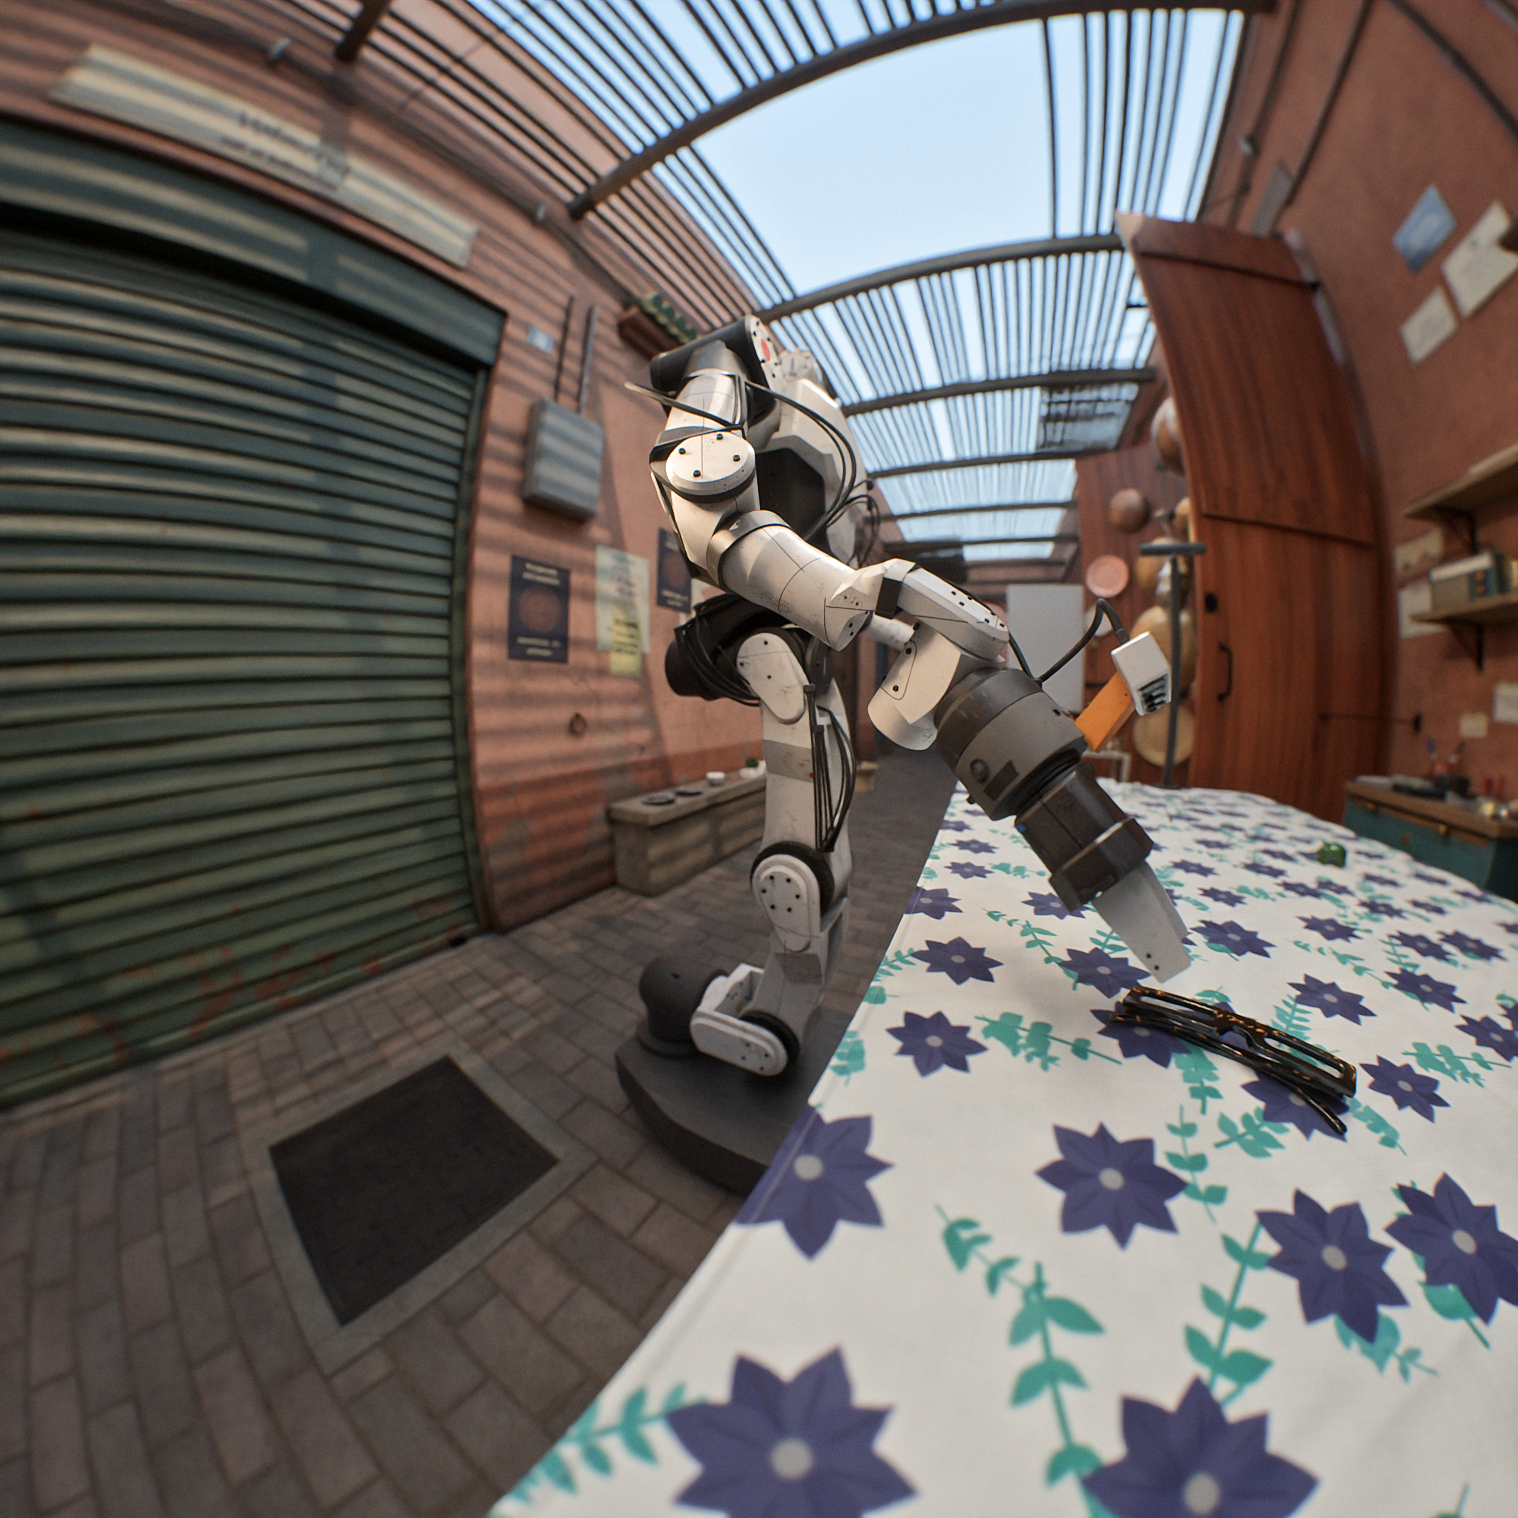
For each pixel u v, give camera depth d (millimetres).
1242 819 606
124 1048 437
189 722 691
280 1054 722
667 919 1796
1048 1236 101
